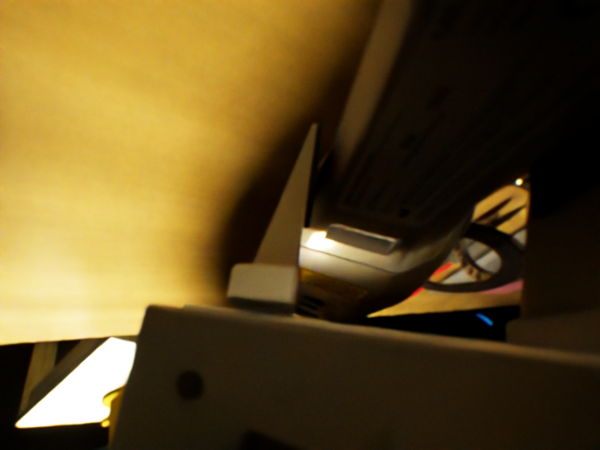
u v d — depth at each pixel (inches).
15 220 4.98
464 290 8.46
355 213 2.76
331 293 4.19
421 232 2.54
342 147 2.27
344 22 3.93
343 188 2.56
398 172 2.11
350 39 4.14
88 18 3.16
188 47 3.65
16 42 3.15
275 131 5.03
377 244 3.03
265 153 5.35
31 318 7.51
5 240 5.26
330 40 4.07
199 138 4.72
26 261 5.83
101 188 4.95
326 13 3.78
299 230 2.29
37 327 7.94
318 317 5.65
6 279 6.08
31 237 5.37
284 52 4.02
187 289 8.62
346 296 4.02
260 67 4.09
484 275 8.25
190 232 6.55
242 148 5.12
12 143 3.97
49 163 4.34
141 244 6.41
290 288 1.97
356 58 4.39
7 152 4.04
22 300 6.80
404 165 2.04
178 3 3.28
